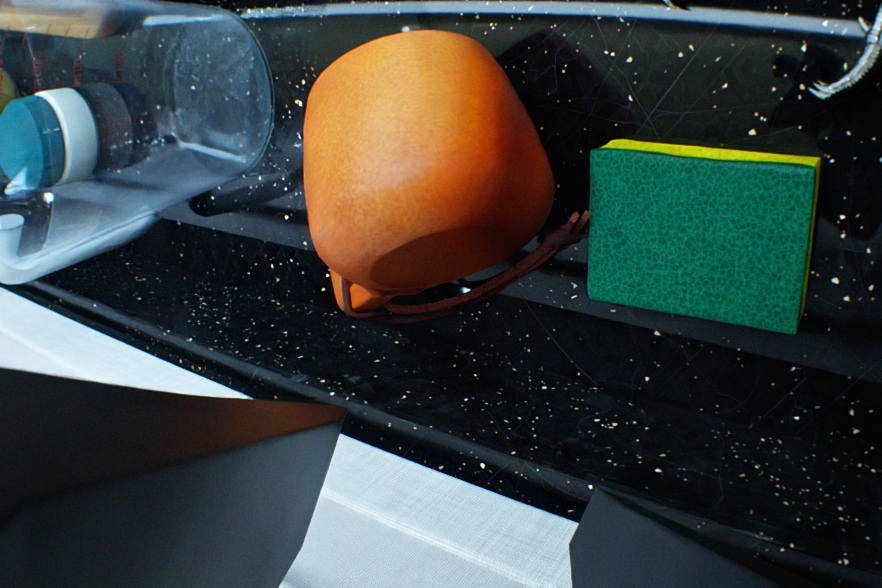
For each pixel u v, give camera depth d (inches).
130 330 15.01
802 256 8.73
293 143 14.29
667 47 9.69
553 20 10.50
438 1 11.46
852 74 7.80
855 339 9.47
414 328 14.09
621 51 10.09
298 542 3.22
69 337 14.99
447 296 13.38
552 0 10.40
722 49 9.27
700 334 10.84
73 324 15.63
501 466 10.35
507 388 12.02
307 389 12.22
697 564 2.68
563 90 10.81
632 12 9.80
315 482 3.09
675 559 2.83
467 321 13.31
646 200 9.71
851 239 9.09
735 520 8.68
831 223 9.19
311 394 12.20
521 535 9.30
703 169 9.12
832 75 8.55
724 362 10.75
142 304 15.48
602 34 10.16
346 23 12.62
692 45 9.49
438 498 10.06
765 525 8.54
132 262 18.13
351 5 12.43
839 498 8.93
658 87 9.97
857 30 8.17
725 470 9.70
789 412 10.38
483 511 9.78
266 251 15.78
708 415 11.08
